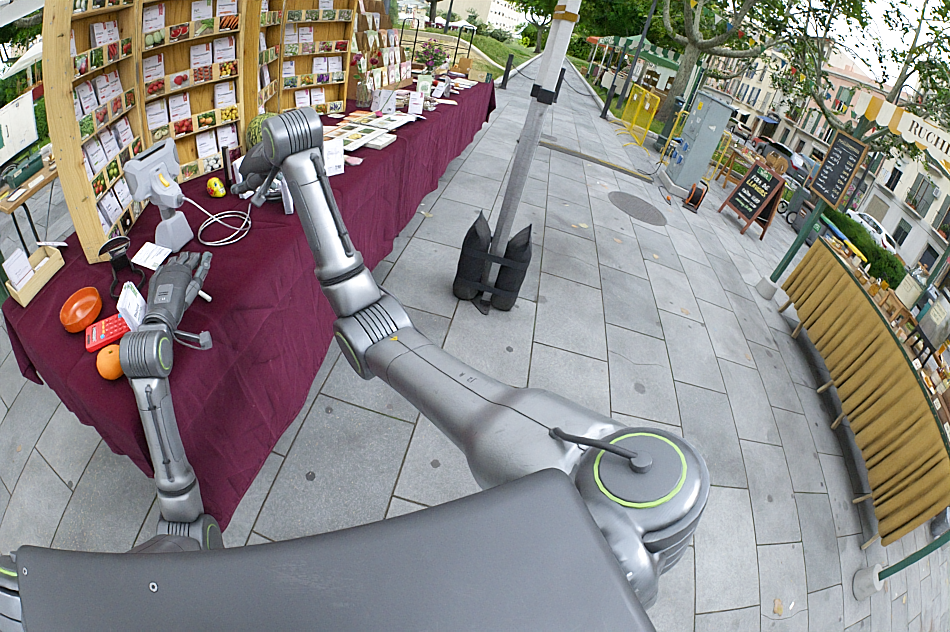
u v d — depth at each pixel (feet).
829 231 14.295
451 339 5.601
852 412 5.094
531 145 4.344
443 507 0.549
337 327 1.666
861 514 4.200
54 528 1.814
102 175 1.784
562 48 3.430
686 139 12.816
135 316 1.546
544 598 0.454
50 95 0.928
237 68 2.767
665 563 0.720
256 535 3.026
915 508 2.569
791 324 8.626
